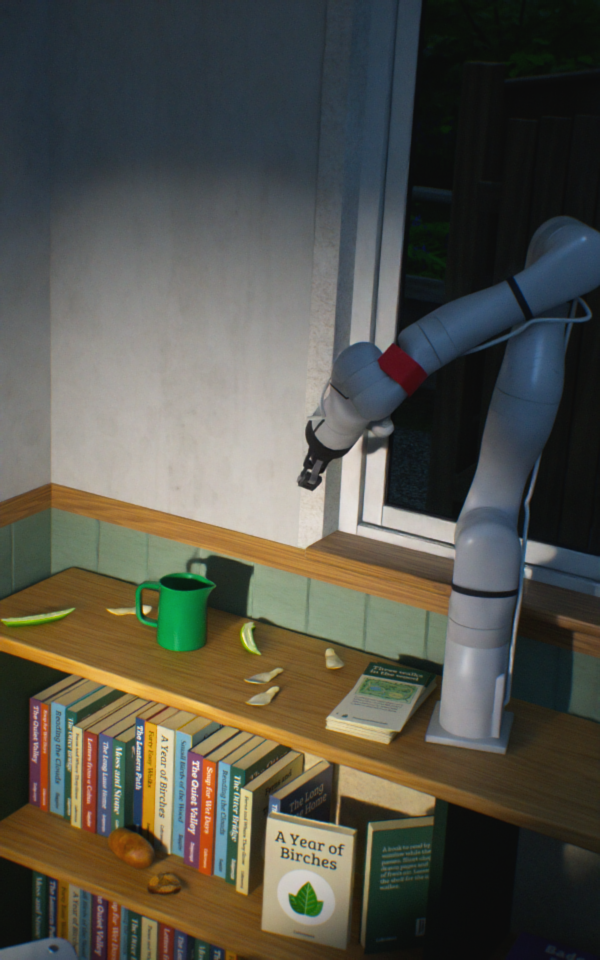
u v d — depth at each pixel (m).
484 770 2.210
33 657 2.523
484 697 2.254
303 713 2.345
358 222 2.440
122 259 2.635
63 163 2.649
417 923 2.470
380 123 2.378
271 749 2.620
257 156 2.447
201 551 2.699
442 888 2.235
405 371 2.059
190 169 2.519
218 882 2.626
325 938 2.473
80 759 2.721
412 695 2.366
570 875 2.455
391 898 2.442
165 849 2.699
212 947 2.701
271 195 2.452
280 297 2.490
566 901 2.471
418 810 2.576
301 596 2.611
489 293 2.057
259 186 2.459
